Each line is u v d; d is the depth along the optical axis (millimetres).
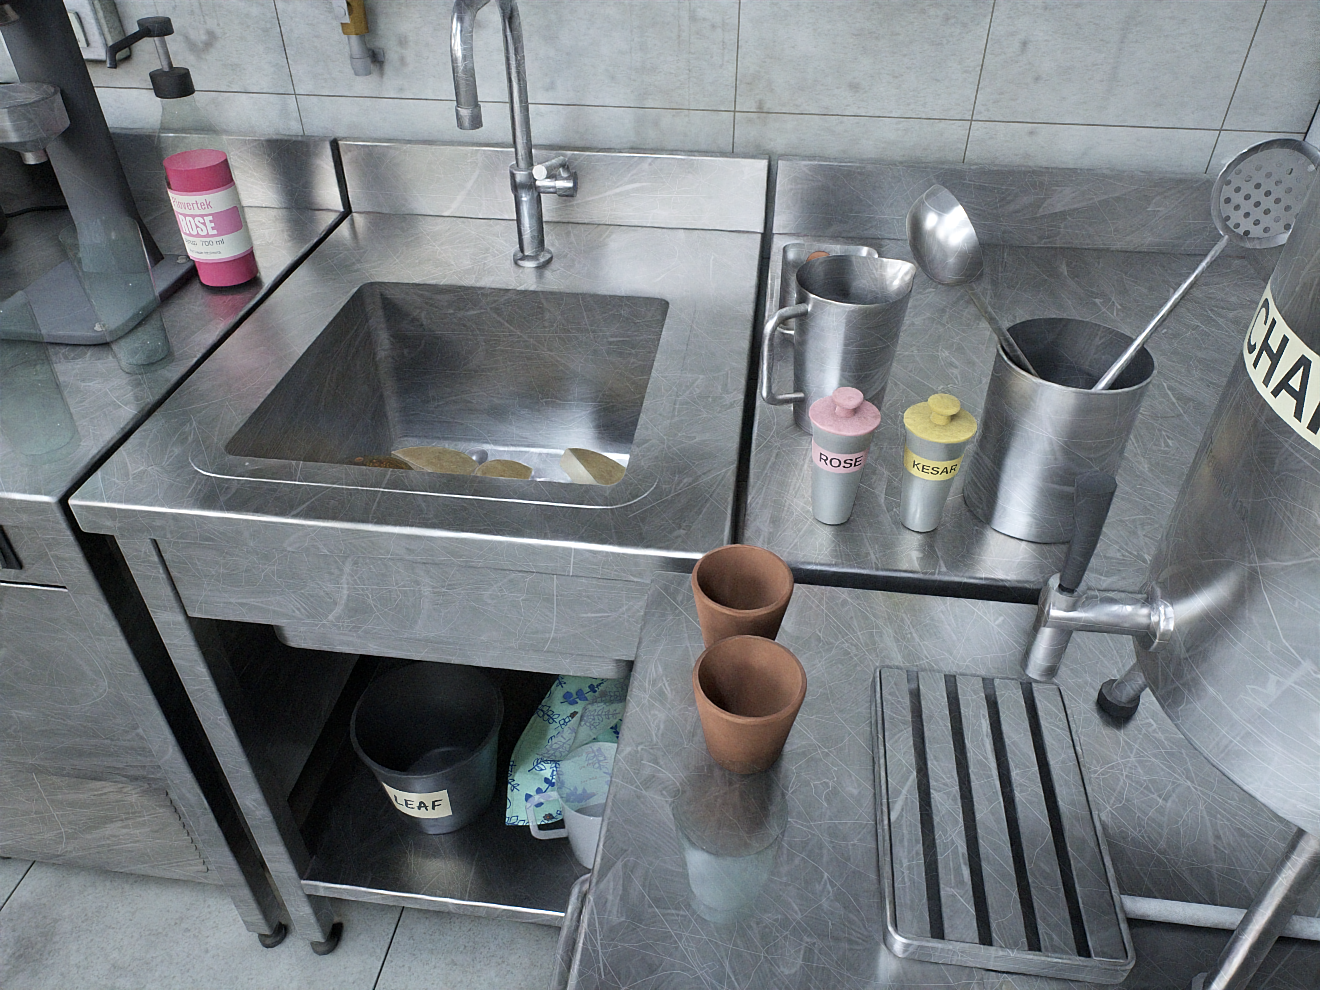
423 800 1244
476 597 888
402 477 875
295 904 1299
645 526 822
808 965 527
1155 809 604
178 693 1093
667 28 1196
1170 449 911
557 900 1242
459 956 1386
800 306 845
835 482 789
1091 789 590
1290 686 404
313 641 1037
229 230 1134
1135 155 1215
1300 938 539
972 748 614
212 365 1035
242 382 1007
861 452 771
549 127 1291
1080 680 687
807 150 1265
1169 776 623
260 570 905
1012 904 532
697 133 1270
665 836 589
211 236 1127
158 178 1380
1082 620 477
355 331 1182
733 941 538
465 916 1433
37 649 1053
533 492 857
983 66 1175
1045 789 611
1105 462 757
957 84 1192
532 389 1264
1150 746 641
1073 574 467
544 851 1297
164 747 1104
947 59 1176
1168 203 1217
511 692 1514
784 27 1178
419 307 1210
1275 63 1132
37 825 1338
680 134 1274
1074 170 1215
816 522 826
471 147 1292
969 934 519
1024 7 1131
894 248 1272
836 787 617
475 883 1261
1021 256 1251
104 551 949
